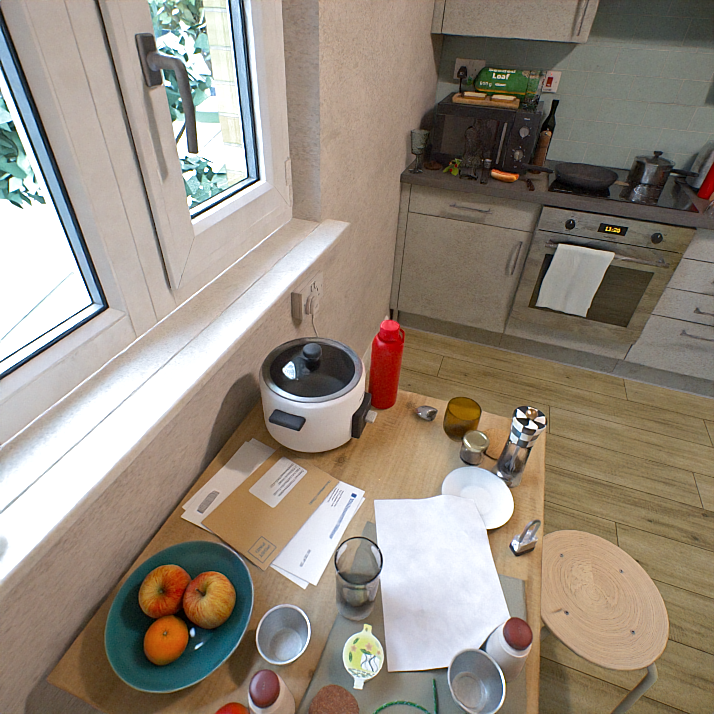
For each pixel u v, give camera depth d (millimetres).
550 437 2040
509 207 2020
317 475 939
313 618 727
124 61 644
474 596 762
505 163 2080
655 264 1858
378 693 651
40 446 631
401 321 2665
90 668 662
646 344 2175
